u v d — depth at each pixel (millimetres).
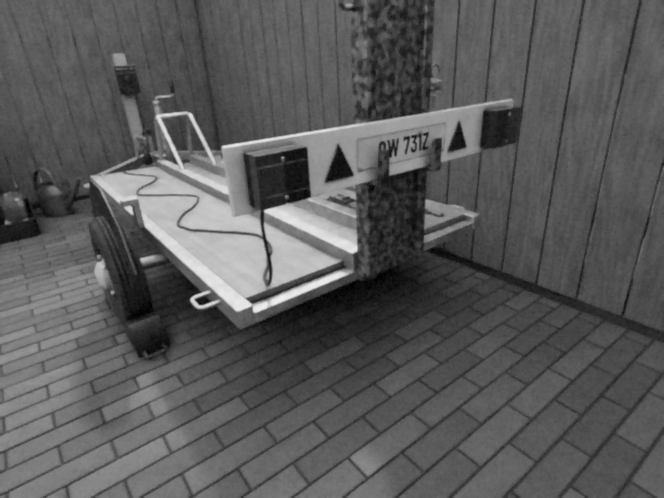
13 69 2638
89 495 917
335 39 2063
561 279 1491
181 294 1710
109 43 2899
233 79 3040
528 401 1097
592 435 992
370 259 1068
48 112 2807
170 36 3115
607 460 930
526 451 961
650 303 1287
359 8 848
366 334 1398
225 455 991
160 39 3080
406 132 988
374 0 844
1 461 1010
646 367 1191
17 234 2368
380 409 1095
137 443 1037
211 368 1279
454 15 1529
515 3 1351
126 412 1134
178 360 1323
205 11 3080
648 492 865
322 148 855
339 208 1434
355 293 1656
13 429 1104
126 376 1266
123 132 3109
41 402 1184
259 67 2706
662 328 1281
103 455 1009
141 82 3086
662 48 1097
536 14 1310
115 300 1509
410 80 992
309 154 840
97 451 1021
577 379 1162
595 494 861
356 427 1047
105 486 935
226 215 1536
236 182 762
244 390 1185
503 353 1276
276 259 1166
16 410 1162
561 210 1421
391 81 957
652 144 1171
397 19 915
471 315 1469
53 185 2694
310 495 889
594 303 1424
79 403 1173
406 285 1686
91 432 1076
